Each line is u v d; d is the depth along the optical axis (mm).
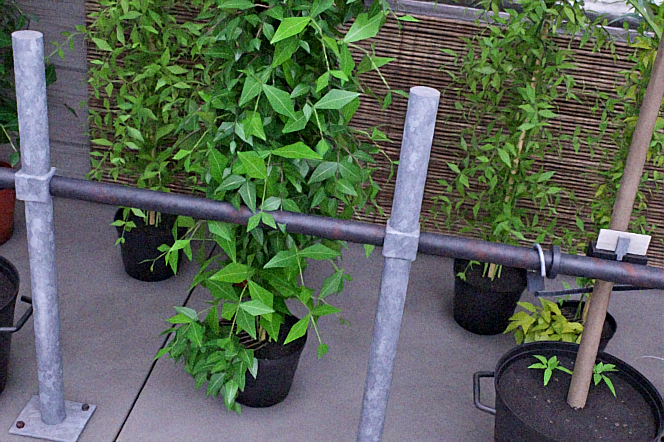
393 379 1744
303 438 1567
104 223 2171
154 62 1744
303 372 1734
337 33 1396
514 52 1749
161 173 1772
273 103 1251
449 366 1802
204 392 1649
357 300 1984
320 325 1882
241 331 1633
